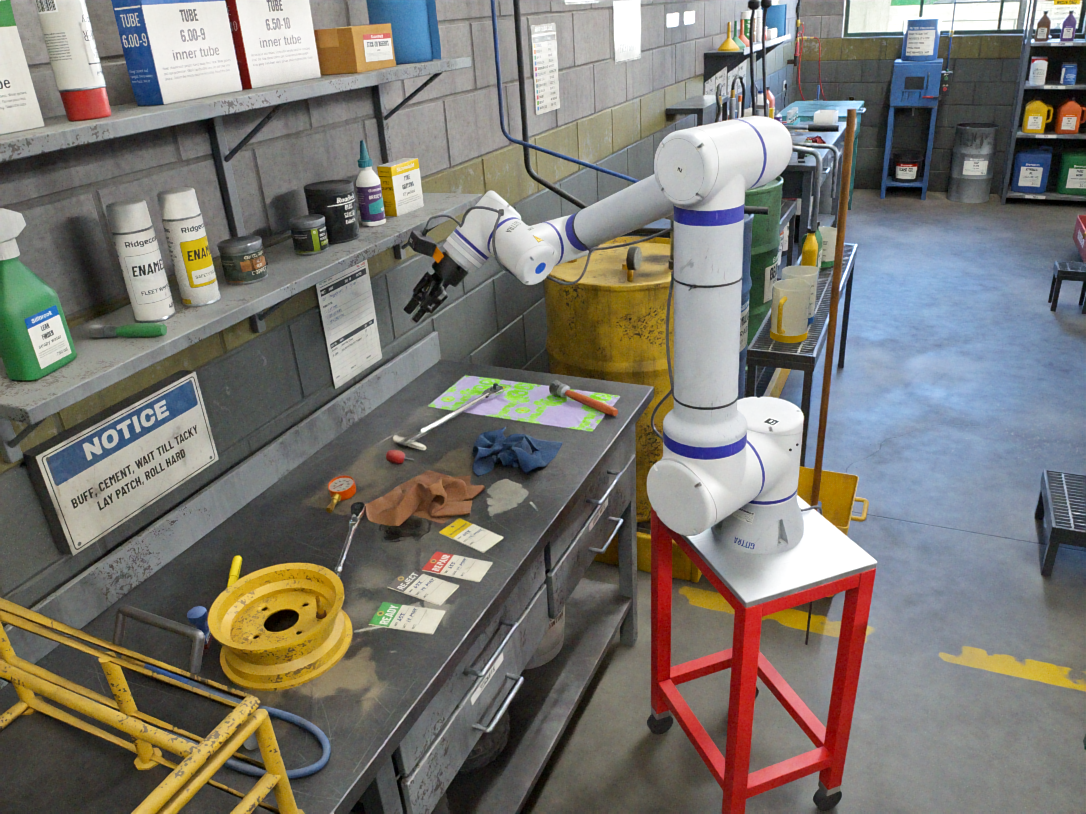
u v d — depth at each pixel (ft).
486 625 4.787
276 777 3.358
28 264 4.338
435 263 6.155
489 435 6.435
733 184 4.330
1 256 3.743
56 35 3.733
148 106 4.390
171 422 5.215
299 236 5.609
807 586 5.370
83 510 4.706
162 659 4.530
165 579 5.196
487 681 5.157
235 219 5.552
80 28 3.771
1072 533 8.674
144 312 4.548
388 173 6.414
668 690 7.022
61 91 3.859
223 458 5.845
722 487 5.038
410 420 7.012
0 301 3.756
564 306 8.833
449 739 4.780
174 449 5.265
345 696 4.208
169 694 4.285
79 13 3.754
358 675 4.339
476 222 6.022
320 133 6.303
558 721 6.849
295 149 6.079
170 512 5.357
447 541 5.390
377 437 6.770
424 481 6.019
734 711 5.723
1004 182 23.470
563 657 7.523
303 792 3.688
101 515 4.822
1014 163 24.442
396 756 4.322
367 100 6.768
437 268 6.124
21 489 4.470
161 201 4.536
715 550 5.745
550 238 5.948
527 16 9.114
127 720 3.114
